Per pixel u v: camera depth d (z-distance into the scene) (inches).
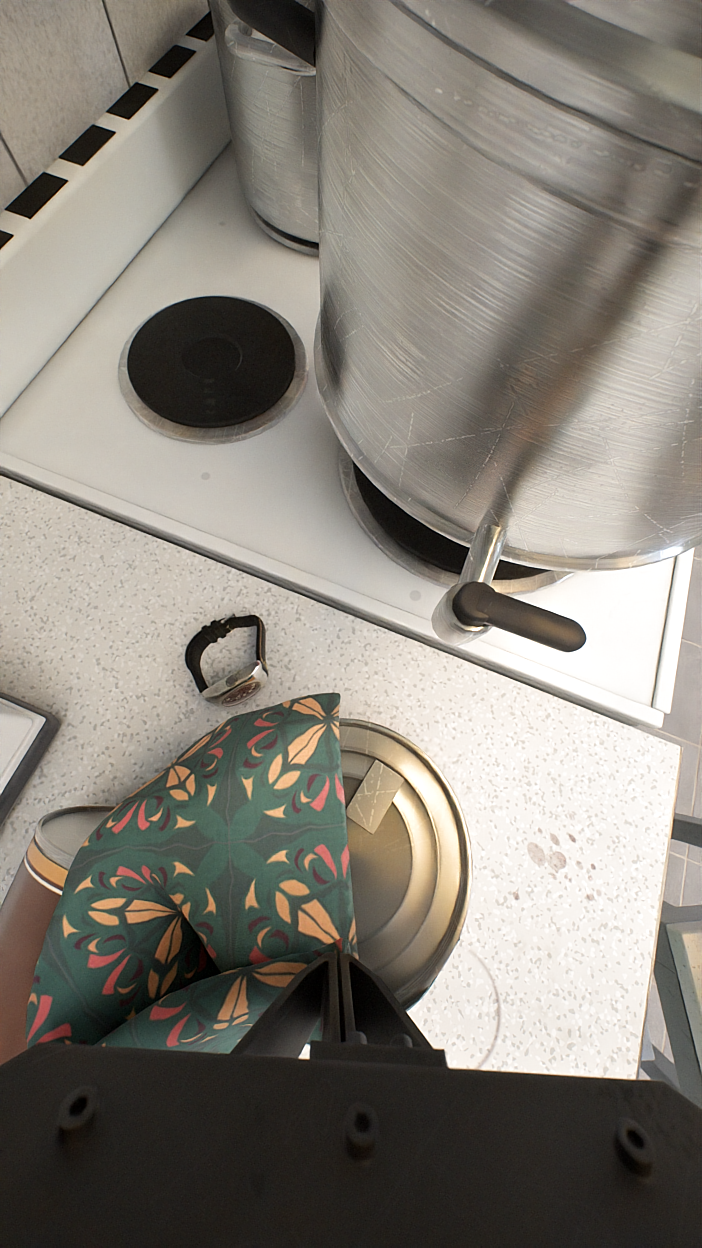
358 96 3.99
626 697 11.74
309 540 12.75
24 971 6.11
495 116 3.01
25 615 11.64
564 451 5.16
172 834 6.08
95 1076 2.35
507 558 7.59
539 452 5.32
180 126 15.60
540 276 3.72
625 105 2.59
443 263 4.20
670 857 42.77
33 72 11.70
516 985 9.59
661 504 5.72
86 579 12.04
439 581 12.33
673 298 3.39
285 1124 2.22
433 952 5.92
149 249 16.19
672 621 12.34
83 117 13.33
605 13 2.47
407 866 6.23
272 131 13.34
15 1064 2.37
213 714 11.07
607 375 4.14
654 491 5.44
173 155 15.78
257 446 13.69
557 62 2.63
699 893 41.90
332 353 7.30
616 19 2.47
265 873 5.95
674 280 3.29
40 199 12.45
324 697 7.19
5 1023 5.91
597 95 2.63
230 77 13.14
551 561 7.52
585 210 3.19
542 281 3.74
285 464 13.53
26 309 12.90
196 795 6.34
